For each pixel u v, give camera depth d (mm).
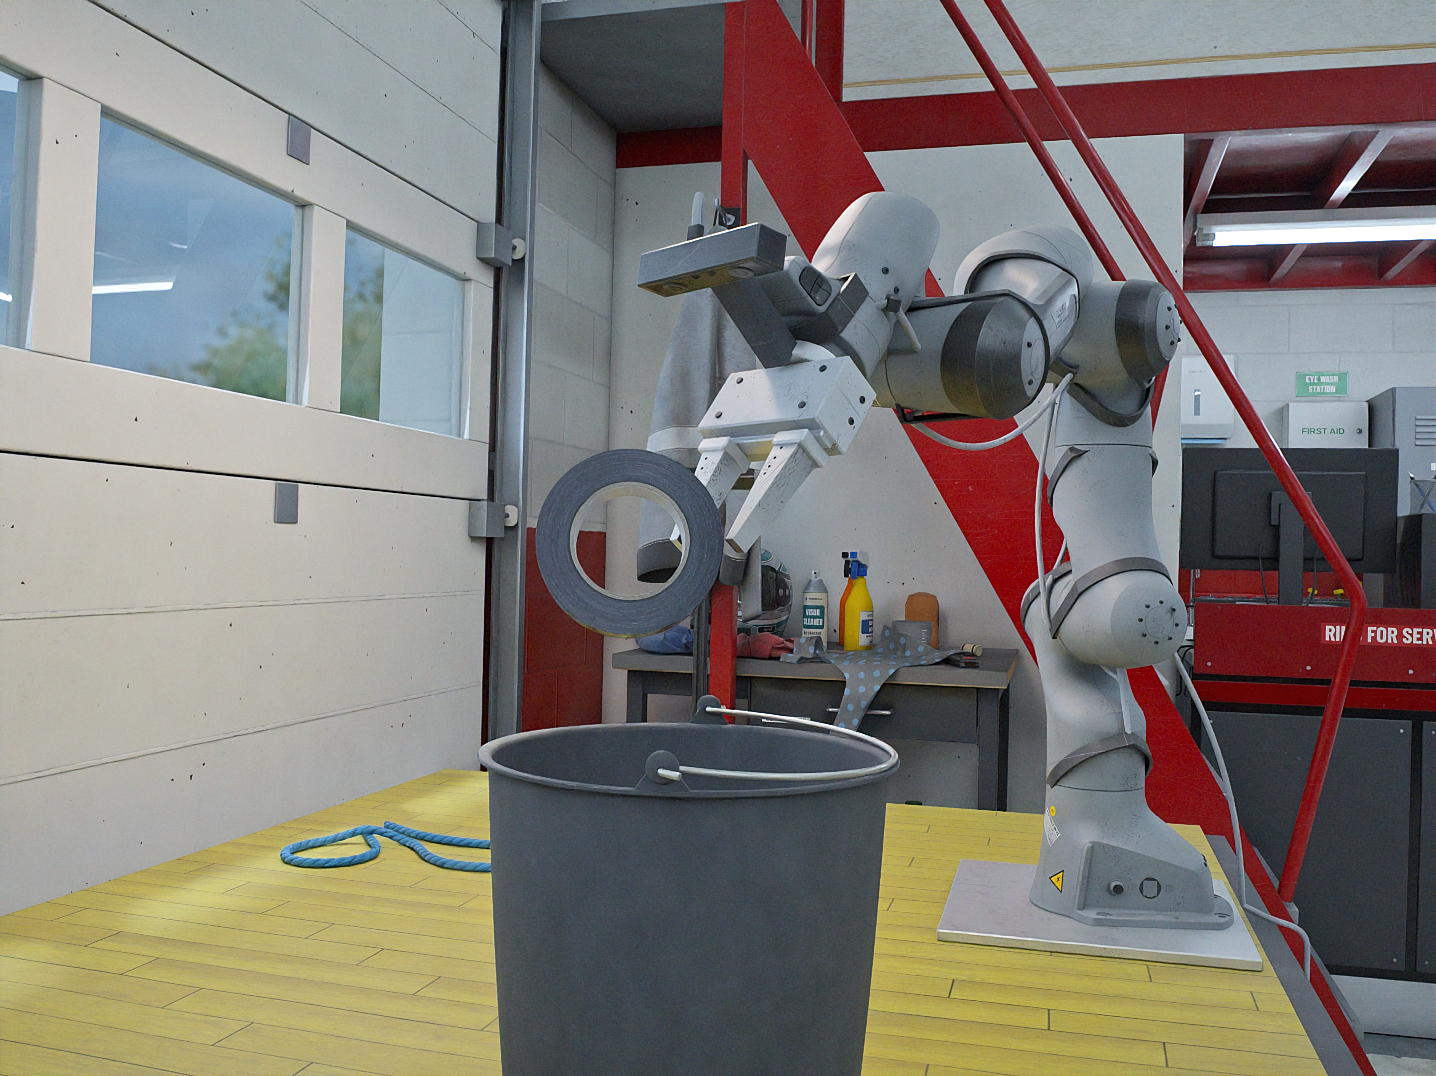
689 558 851
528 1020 783
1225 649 3002
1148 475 1389
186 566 1810
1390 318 4935
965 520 2595
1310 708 2950
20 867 1519
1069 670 1426
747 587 2617
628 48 3032
